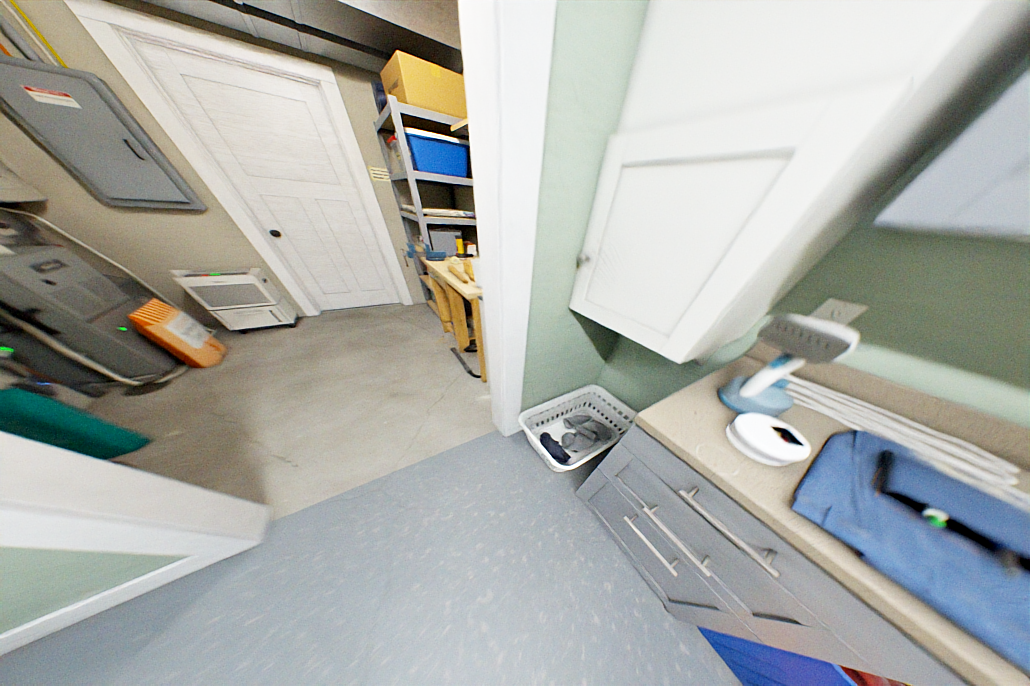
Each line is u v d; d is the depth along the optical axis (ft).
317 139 5.588
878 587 0.911
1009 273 1.333
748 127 1.121
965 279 1.438
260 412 4.306
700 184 1.364
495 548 2.880
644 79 1.430
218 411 4.251
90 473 1.694
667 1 1.231
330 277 7.519
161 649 2.080
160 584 2.379
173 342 4.667
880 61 0.851
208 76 4.454
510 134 1.342
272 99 4.954
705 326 1.598
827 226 1.380
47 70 3.569
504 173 1.457
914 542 0.994
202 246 5.628
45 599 1.895
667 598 2.315
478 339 4.498
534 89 1.263
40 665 1.967
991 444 1.534
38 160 4.089
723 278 1.417
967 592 0.864
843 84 0.924
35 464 1.490
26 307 3.523
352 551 2.749
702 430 1.531
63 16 3.512
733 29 1.091
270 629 2.221
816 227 1.293
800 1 0.934
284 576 2.529
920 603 0.881
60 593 1.927
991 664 0.765
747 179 1.203
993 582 0.901
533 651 2.234
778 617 1.393
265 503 3.090
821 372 2.056
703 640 2.379
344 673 2.050
